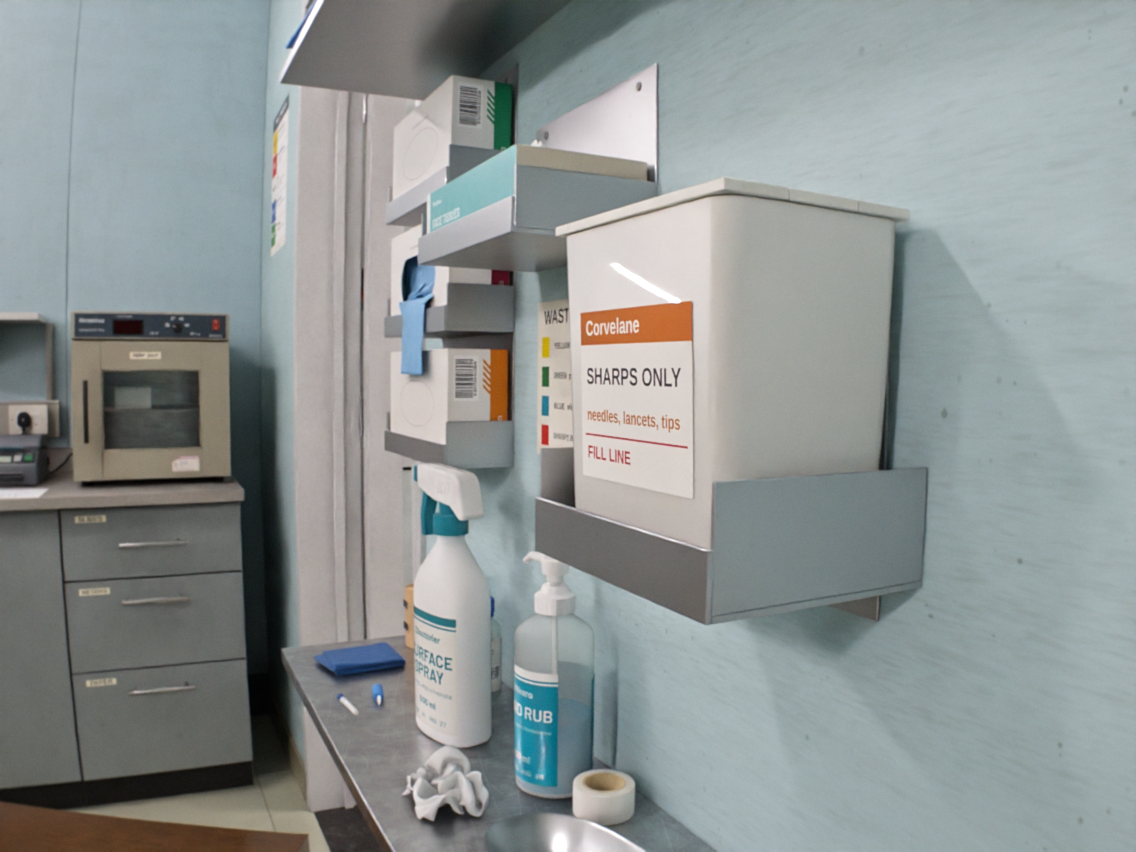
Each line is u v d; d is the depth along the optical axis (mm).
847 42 481
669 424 428
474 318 893
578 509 487
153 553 2118
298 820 2141
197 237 2656
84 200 2488
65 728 2029
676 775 658
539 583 875
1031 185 381
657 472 439
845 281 420
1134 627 340
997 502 404
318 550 2163
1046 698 378
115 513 2070
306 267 2106
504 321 909
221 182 2678
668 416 428
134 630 2104
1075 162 360
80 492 2053
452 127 873
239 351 2742
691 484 414
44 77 2398
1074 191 361
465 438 897
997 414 403
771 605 396
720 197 386
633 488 461
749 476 401
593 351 490
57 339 2481
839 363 423
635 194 657
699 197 396
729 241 387
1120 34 334
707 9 600
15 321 2326
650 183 662
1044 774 377
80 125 2462
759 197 390
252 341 2760
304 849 1261
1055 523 375
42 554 1991
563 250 706
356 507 2203
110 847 1191
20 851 1145
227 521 2202
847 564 417
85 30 2441
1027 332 387
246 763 2310
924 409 444
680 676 652
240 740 2243
